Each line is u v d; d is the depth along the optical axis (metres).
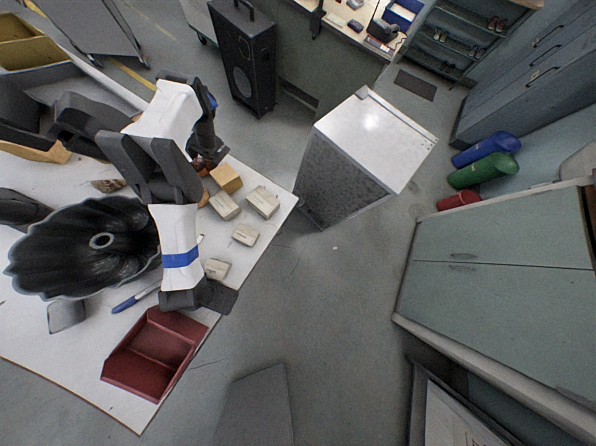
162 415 0.875
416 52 2.470
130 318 0.402
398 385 1.089
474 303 0.852
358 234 1.420
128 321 0.399
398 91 2.298
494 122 1.740
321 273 1.245
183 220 0.285
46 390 0.859
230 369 0.966
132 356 0.369
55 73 0.569
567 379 0.599
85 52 1.468
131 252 0.419
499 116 1.695
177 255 0.292
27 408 0.840
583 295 0.651
